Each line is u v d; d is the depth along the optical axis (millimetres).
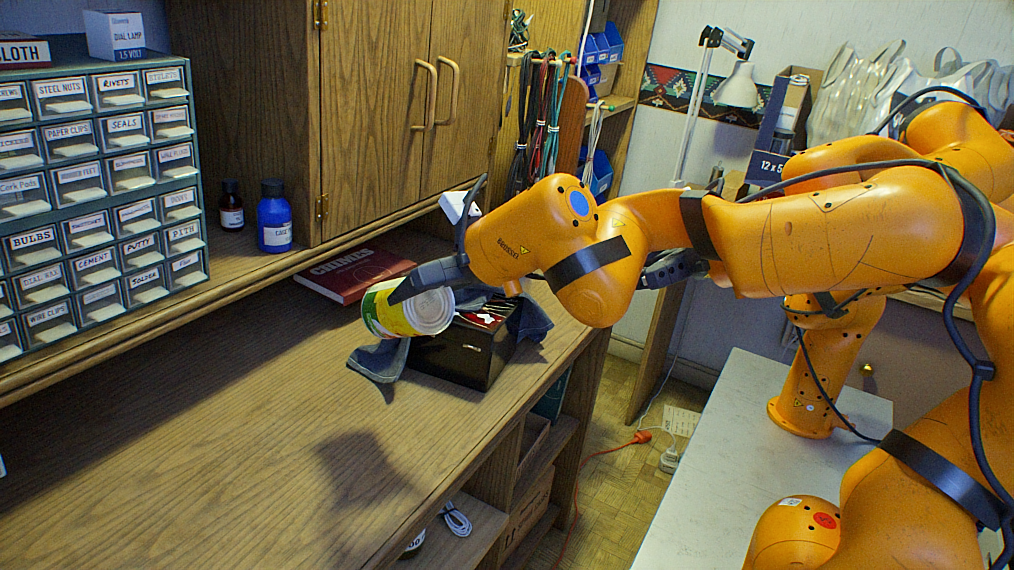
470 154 1314
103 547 707
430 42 1078
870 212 498
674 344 2342
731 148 2010
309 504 792
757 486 1113
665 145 2103
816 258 521
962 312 1471
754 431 1247
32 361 677
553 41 1532
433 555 1117
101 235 736
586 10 1656
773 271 542
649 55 2027
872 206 498
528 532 1571
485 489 1224
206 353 1035
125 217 729
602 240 643
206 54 942
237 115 956
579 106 1508
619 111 1954
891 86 1520
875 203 498
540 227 613
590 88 1837
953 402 527
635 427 2102
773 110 1603
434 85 1059
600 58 1735
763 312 2146
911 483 524
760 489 1108
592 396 1488
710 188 731
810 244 521
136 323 760
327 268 1196
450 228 1513
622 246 643
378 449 890
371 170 1049
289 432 899
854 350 1175
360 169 1024
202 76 962
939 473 514
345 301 1120
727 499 1077
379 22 954
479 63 1233
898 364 1627
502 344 1039
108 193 714
